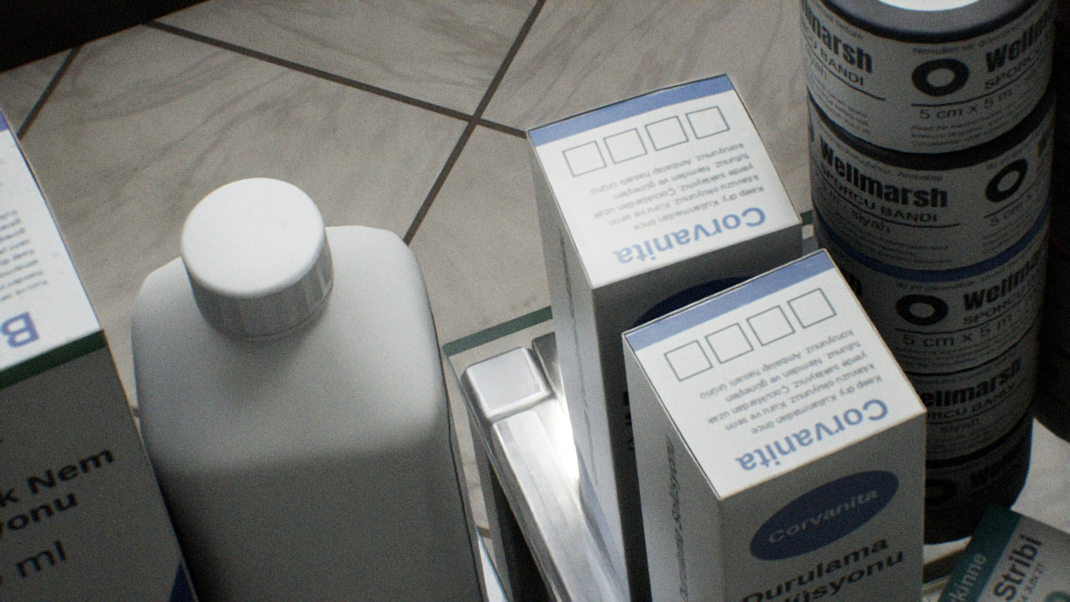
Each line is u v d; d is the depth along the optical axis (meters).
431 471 0.900
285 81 2.350
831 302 0.878
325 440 0.877
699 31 2.343
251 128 2.326
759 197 0.902
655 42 2.341
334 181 2.291
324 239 0.858
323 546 0.914
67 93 2.362
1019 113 0.875
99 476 0.841
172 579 0.893
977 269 0.916
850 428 0.854
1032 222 0.919
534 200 2.265
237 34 2.381
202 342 0.874
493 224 2.255
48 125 2.345
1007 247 0.917
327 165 2.300
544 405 1.102
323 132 2.318
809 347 0.870
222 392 0.872
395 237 0.919
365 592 0.938
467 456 2.143
